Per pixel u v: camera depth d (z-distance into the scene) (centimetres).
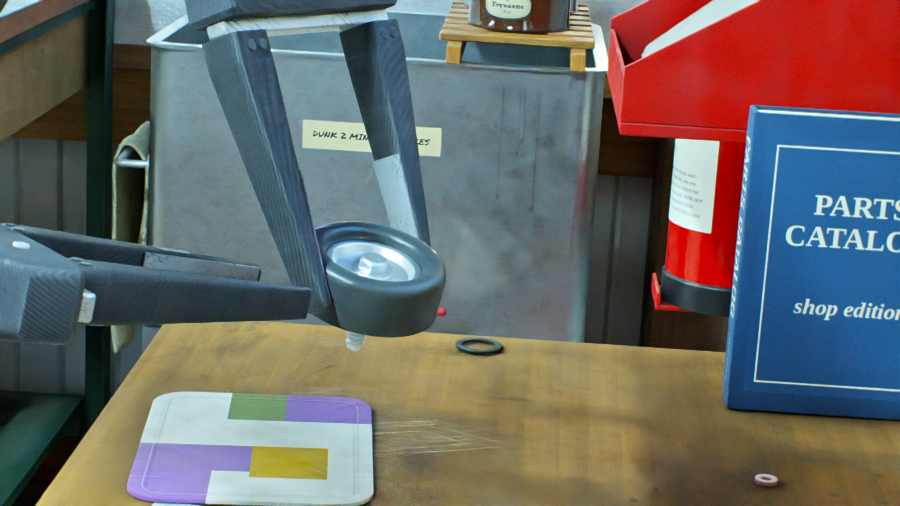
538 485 120.8
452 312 232.5
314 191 229.5
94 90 285.8
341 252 75.9
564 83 224.7
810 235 133.9
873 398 136.7
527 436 129.7
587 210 229.3
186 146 228.9
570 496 119.2
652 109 160.5
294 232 72.0
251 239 231.4
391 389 138.0
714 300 207.5
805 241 134.0
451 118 226.5
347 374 140.8
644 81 160.0
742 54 159.0
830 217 133.5
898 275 134.3
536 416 133.9
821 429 134.6
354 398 135.5
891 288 134.6
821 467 126.9
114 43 284.7
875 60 158.6
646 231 303.6
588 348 150.8
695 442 130.4
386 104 77.7
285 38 270.2
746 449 129.6
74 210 307.3
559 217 228.9
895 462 128.7
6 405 291.6
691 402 138.9
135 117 299.0
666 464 125.8
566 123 225.9
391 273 75.2
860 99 159.5
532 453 126.5
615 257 305.1
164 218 231.4
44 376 314.7
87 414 299.0
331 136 227.7
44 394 297.6
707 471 125.0
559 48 268.6
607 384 142.0
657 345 289.7
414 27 268.9
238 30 71.9
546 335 232.7
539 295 231.4
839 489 123.1
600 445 128.7
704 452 128.5
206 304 67.5
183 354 143.4
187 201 230.6
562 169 227.4
